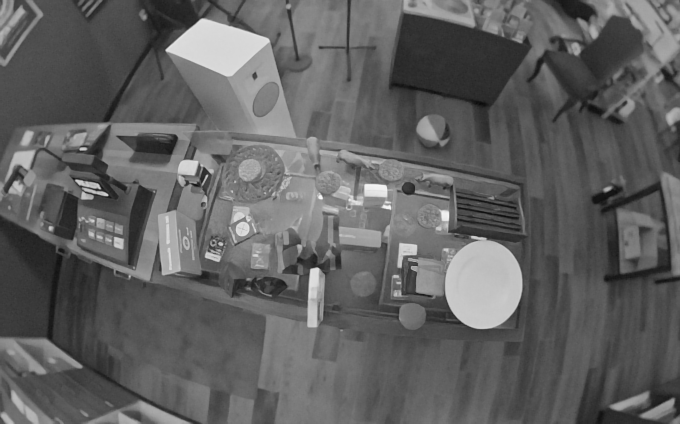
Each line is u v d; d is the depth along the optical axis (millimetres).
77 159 580
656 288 1653
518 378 1553
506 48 1486
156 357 1602
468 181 1961
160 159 976
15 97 1032
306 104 2145
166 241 750
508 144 2053
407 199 1180
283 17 2487
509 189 1051
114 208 822
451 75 1884
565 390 1487
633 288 1678
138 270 856
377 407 1542
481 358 1614
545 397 1488
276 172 942
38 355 1341
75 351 1564
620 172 2005
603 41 1490
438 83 2003
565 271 1758
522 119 2130
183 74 1036
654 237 1439
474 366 1600
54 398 851
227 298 844
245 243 1132
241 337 1666
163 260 734
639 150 2096
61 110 1549
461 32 1482
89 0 1354
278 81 1085
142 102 2220
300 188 1196
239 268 850
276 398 1560
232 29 908
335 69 2251
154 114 2169
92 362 1552
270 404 1546
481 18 1473
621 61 1404
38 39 1046
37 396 754
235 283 801
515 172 1984
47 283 1592
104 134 975
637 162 2048
